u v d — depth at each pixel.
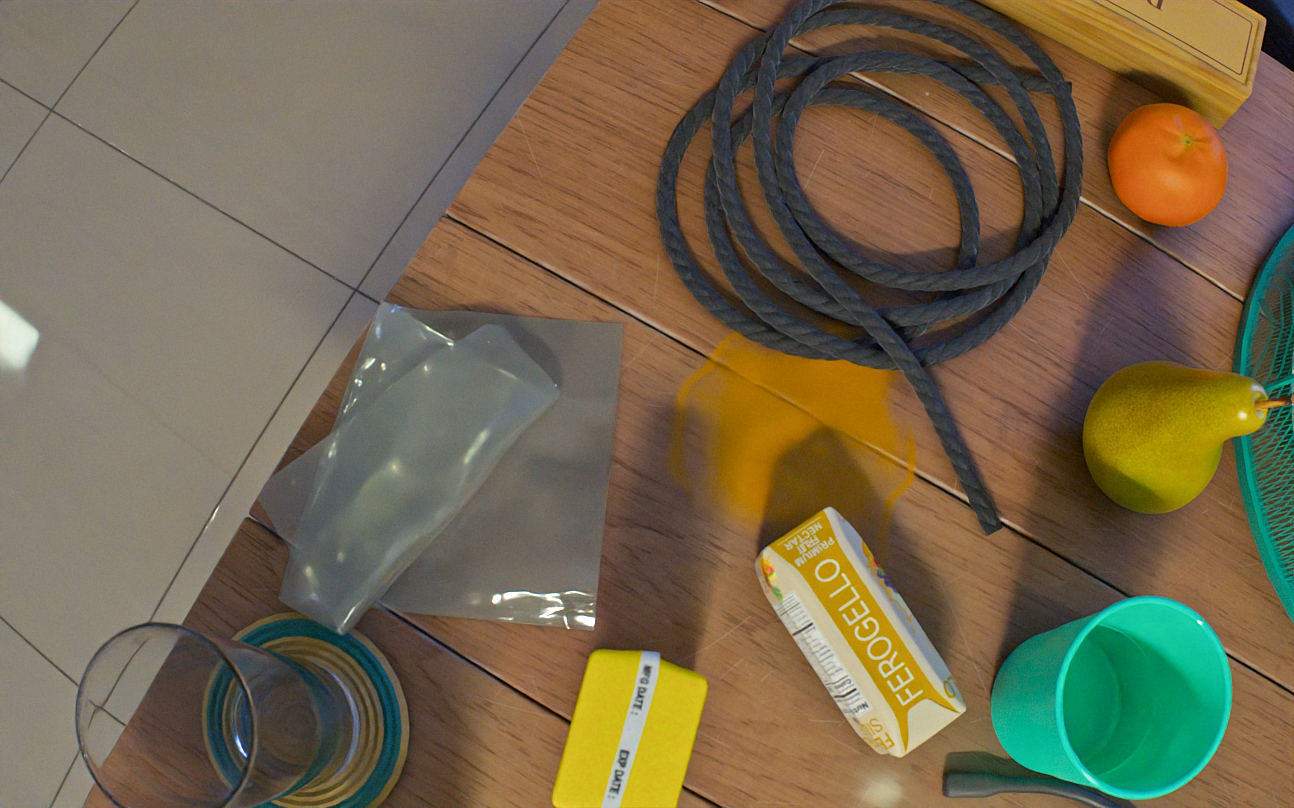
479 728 0.453
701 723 0.454
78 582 1.206
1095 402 0.453
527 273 0.507
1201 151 0.472
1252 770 0.445
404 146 1.358
